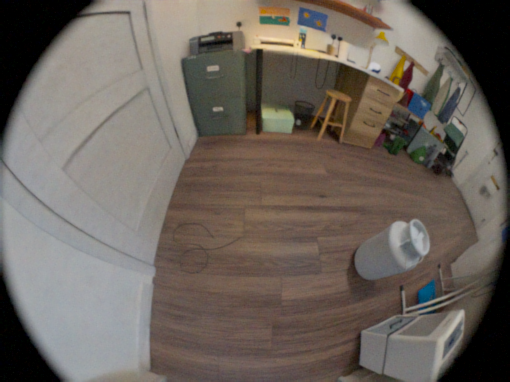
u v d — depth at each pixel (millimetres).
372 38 525
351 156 1115
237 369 399
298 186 918
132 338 345
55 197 164
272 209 829
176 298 572
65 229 191
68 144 184
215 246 719
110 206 401
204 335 487
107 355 182
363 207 836
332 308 542
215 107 984
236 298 589
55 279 128
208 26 676
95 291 262
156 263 656
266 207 837
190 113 1013
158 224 724
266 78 1190
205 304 568
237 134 1213
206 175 967
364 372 278
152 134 623
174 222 785
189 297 581
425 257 594
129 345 309
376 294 543
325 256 684
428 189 964
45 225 125
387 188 933
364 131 1035
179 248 707
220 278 637
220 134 1209
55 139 135
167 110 693
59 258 160
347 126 1070
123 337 301
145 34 271
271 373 385
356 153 1147
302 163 1032
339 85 1021
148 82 458
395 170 1069
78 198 248
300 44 643
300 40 681
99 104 253
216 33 581
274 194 884
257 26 705
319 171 994
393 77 772
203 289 606
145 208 611
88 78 166
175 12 329
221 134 1209
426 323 182
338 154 1115
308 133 1266
